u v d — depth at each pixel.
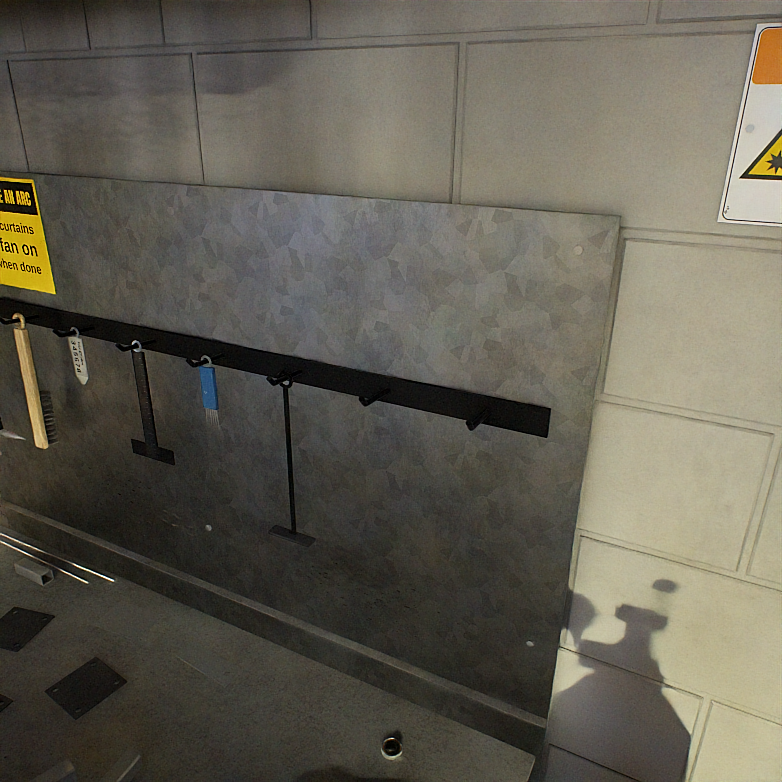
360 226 0.854
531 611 0.942
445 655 1.052
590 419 0.799
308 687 1.054
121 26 0.937
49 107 1.058
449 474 0.925
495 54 0.719
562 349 0.785
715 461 0.761
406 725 0.991
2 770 0.916
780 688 0.822
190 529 1.251
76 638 1.147
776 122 0.621
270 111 0.873
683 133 0.662
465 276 0.810
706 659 0.855
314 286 0.921
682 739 0.915
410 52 0.761
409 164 0.809
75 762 0.928
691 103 0.650
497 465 0.883
